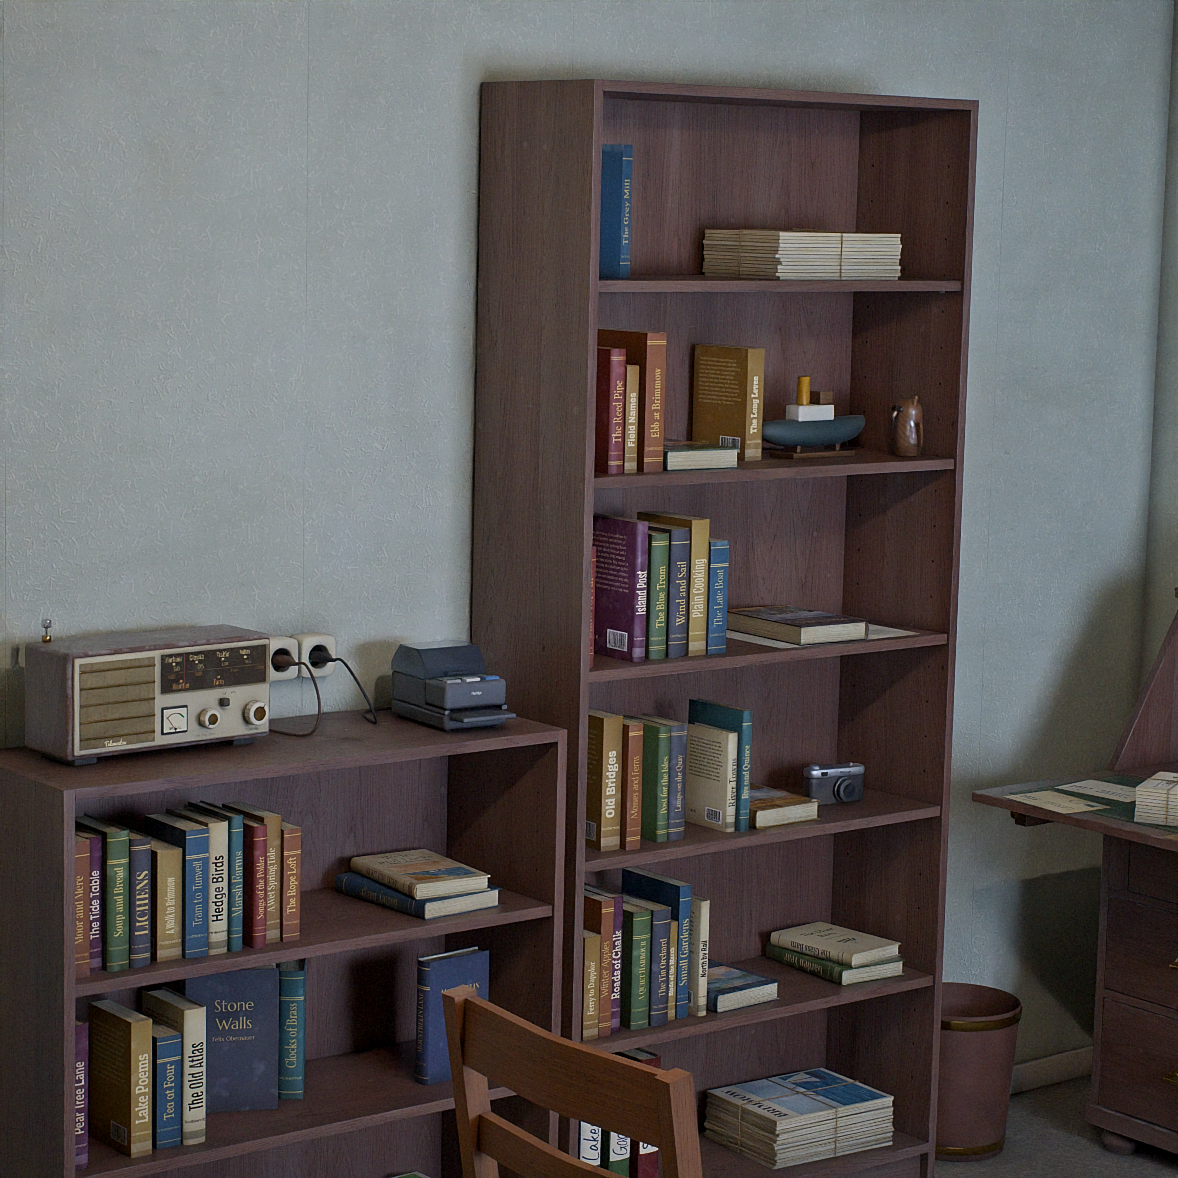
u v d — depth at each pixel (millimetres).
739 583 5205
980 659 5668
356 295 4654
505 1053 3248
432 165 4716
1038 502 5717
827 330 5263
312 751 4377
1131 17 5713
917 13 5350
